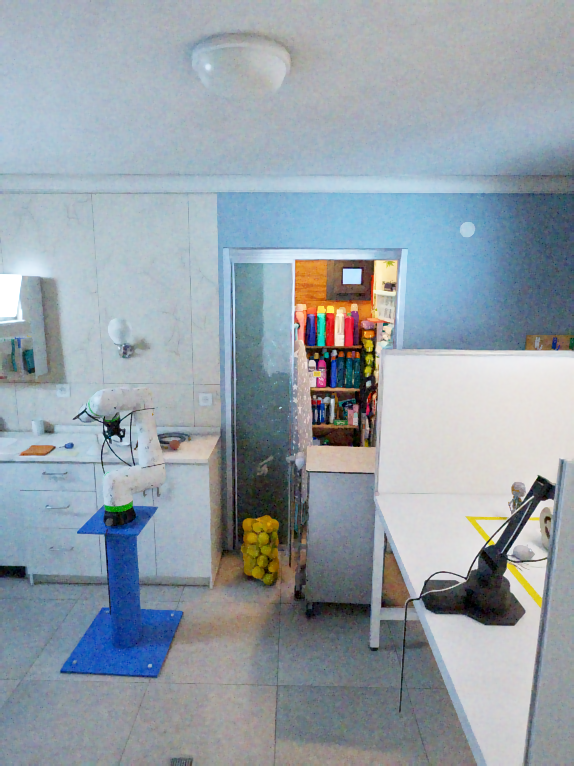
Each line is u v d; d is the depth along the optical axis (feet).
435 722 6.689
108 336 10.288
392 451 7.546
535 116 6.255
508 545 4.650
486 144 7.419
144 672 7.481
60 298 10.156
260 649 8.044
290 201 9.705
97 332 10.277
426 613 4.768
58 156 8.231
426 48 4.558
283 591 9.624
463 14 4.005
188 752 6.226
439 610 4.767
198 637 8.315
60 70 5.060
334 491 8.411
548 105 5.893
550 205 9.627
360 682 7.373
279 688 7.248
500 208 9.656
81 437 10.314
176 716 6.755
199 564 9.521
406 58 4.753
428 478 7.618
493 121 6.444
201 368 10.380
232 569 10.382
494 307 10.023
